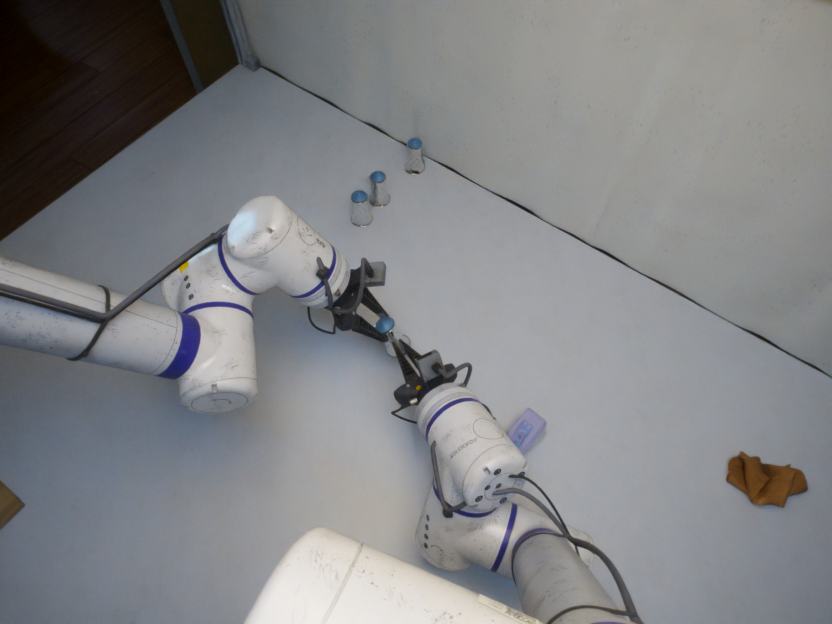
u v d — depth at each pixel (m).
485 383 1.108
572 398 1.097
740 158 0.912
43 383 1.087
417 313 1.181
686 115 0.916
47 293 0.568
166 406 1.071
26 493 0.989
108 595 0.915
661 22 0.834
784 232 0.960
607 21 0.879
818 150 0.832
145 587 0.922
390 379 1.108
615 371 1.127
